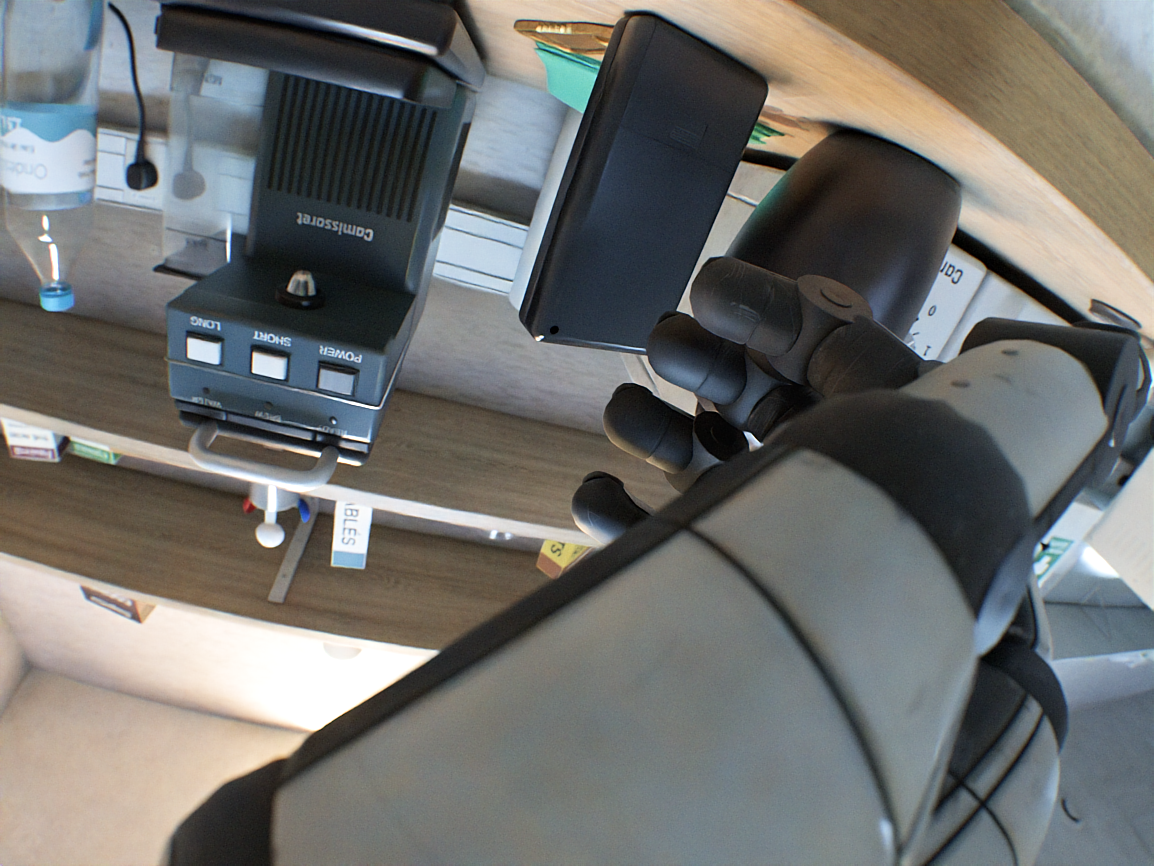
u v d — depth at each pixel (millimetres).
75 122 329
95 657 1109
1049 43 131
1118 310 235
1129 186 131
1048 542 1100
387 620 791
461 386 829
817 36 109
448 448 727
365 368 323
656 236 189
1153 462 1011
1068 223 147
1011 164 128
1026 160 125
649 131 163
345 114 335
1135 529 1025
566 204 176
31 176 322
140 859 898
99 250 627
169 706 1245
